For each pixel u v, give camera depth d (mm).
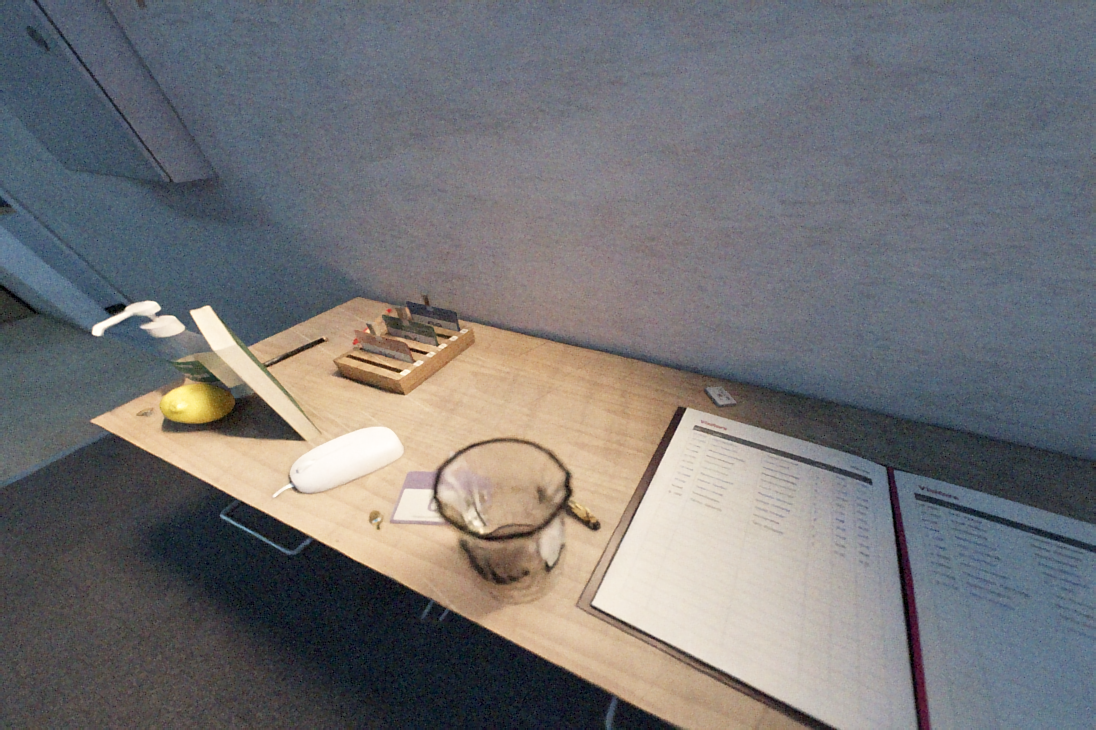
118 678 900
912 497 369
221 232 797
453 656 933
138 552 1147
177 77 530
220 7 429
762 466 395
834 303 406
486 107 396
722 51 295
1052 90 248
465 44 361
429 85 402
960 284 348
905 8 246
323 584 1070
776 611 285
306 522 356
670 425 454
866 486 376
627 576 306
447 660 927
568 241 479
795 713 244
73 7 465
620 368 551
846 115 294
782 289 417
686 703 250
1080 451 421
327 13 389
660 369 549
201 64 498
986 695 247
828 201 340
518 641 278
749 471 389
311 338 621
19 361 1965
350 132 485
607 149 380
